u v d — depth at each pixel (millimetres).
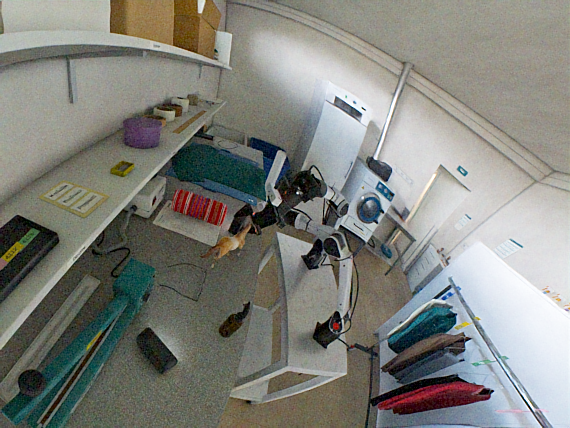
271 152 2496
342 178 1595
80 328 652
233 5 1310
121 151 643
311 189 456
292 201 524
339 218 579
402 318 799
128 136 647
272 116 2196
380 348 1002
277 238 946
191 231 938
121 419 475
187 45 539
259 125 2391
